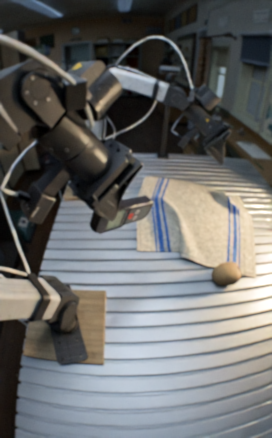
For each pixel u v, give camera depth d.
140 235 0.668
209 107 0.539
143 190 0.841
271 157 1.294
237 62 1.518
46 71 0.139
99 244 0.644
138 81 0.524
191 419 0.297
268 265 0.585
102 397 0.338
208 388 0.348
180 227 0.657
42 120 0.168
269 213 0.776
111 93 0.224
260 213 0.775
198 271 0.578
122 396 0.343
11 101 0.135
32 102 0.146
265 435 0.231
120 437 0.270
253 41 1.126
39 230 1.882
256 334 0.431
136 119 4.290
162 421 0.299
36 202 0.247
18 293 0.262
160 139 3.447
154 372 0.383
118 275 0.567
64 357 0.377
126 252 0.624
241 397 0.320
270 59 1.047
